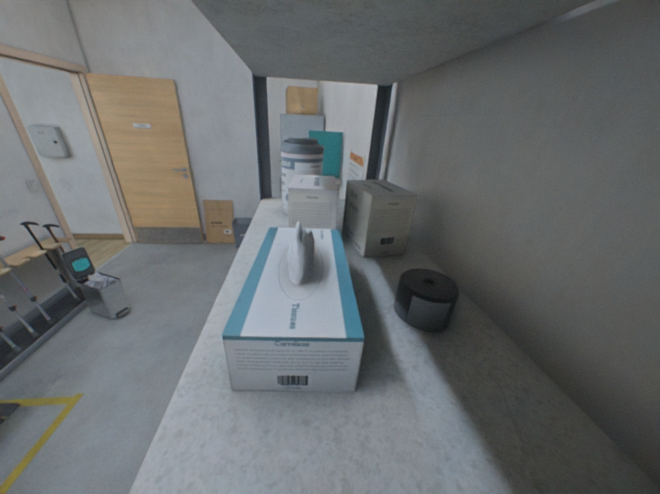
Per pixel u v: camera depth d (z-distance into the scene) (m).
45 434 1.457
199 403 0.214
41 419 1.528
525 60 0.310
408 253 0.492
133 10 2.660
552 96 0.277
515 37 0.324
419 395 0.230
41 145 3.068
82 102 2.859
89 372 1.819
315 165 0.600
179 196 3.433
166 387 1.747
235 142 3.333
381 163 0.830
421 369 0.255
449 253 0.463
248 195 3.671
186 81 2.983
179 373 1.847
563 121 0.266
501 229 0.346
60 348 1.991
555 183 0.274
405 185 0.648
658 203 0.196
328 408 0.215
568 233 0.261
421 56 0.403
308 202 0.445
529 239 0.304
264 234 0.541
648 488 0.176
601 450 0.196
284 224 0.600
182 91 3.024
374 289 0.377
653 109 0.199
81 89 2.804
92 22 2.672
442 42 0.334
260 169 0.772
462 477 0.177
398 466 0.181
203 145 3.313
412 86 0.610
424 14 0.257
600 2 0.234
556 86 0.273
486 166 0.373
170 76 2.946
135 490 0.162
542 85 0.288
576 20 0.253
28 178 2.207
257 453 0.184
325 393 0.227
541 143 0.290
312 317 0.216
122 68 2.871
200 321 2.330
